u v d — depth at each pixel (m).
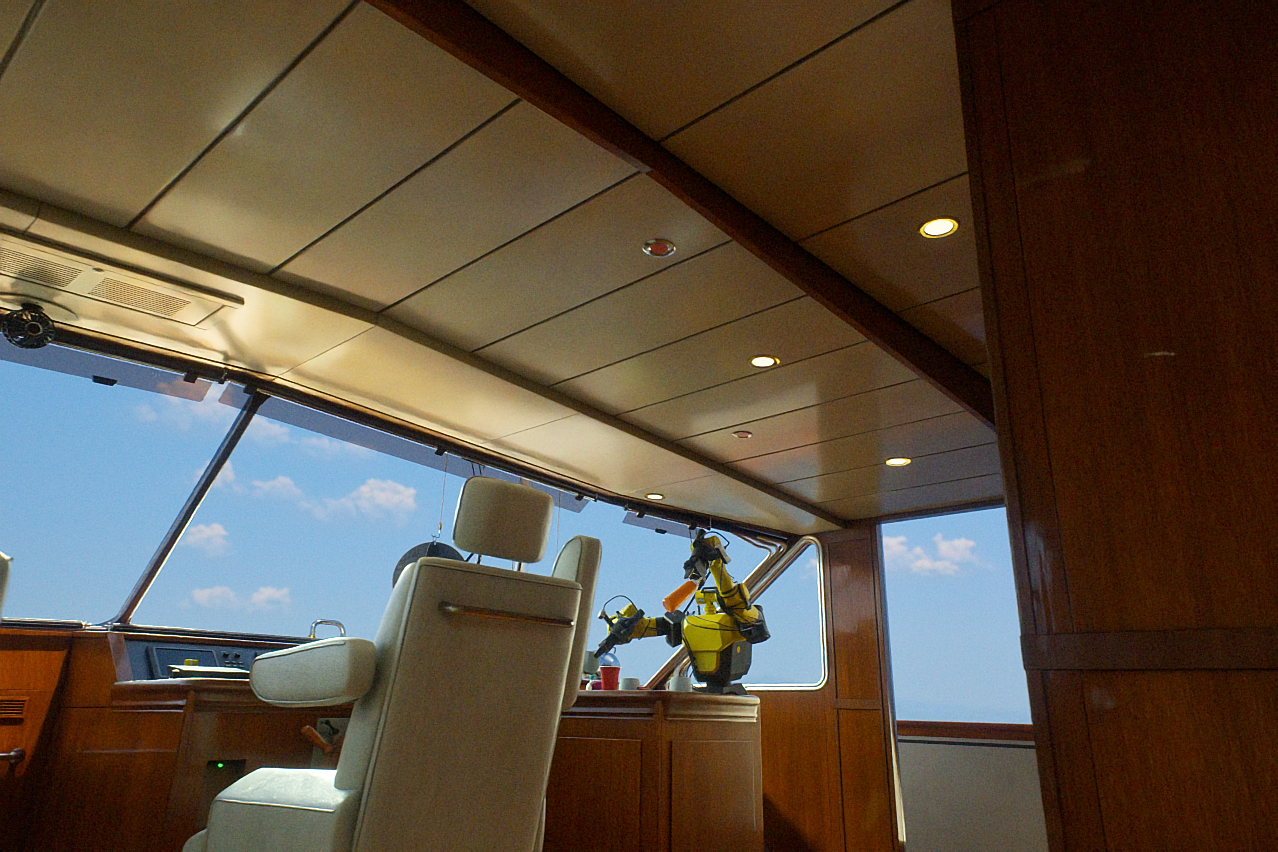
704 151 1.922
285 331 2.648
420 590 1.825
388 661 1.833
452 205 2.039
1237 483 1.007
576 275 2.345
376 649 1.866
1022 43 1.336
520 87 1.624
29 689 3.184
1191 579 1.014
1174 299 1.099
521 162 1.875
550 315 2.569
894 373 2.809
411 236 2.177
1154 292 1.117
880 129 1.842
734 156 1.937
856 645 4.267
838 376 2.854
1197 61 1.155
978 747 4.640
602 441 3.464
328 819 1.749
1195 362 1.066
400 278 2.400
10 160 1.865
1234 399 1.029
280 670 1.942
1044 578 1.121
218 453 3.169
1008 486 1.177
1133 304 1.130
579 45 1.632
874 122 1.821
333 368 2.934
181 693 2.518
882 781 4.018
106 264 2.201
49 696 3.222
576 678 2.191
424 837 1.829
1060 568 1.111
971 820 4.579
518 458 3.729
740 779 3.125
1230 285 1.062
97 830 2.697
